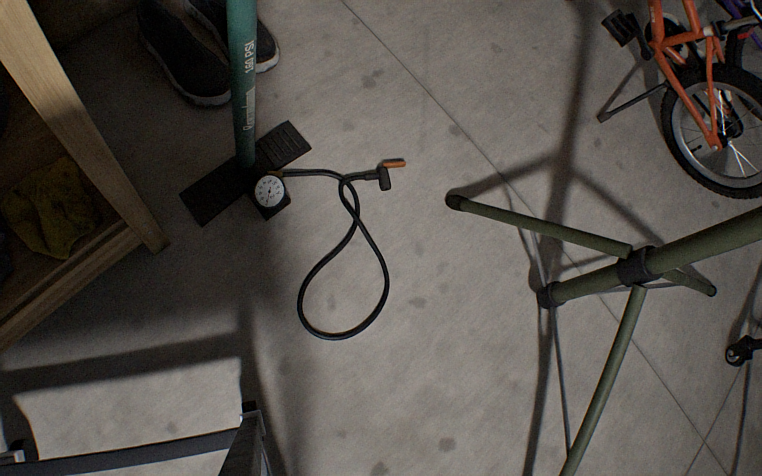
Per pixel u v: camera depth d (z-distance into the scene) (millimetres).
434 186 988
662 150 1225
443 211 975
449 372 873
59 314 720
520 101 1127
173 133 879
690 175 1205
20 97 623
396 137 1002
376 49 1064
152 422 712
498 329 926
